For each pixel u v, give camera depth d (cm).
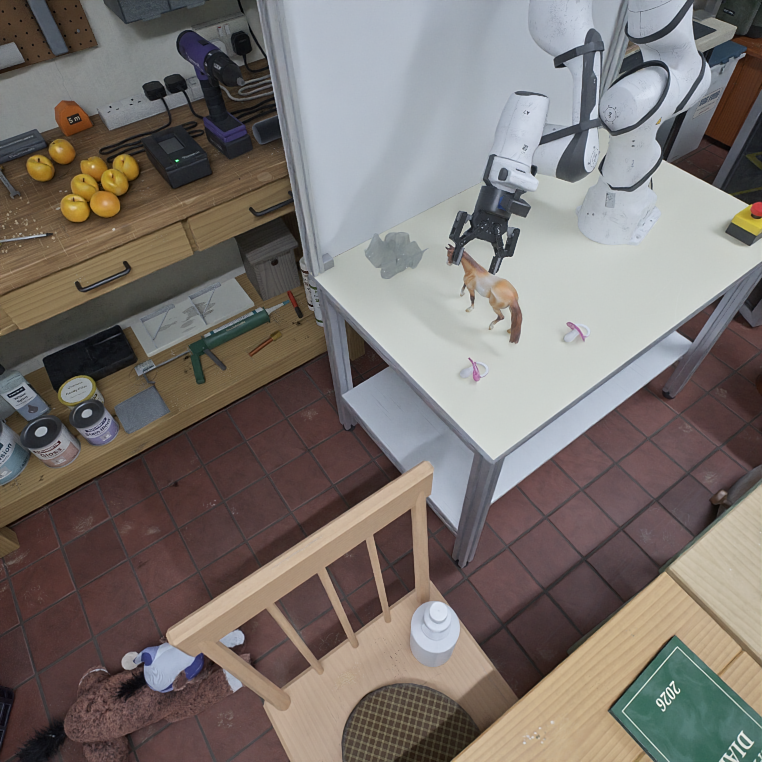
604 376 113.5
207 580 162.6
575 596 156.7
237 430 192.7
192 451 188.3
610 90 109.3
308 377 205.3
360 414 167.0
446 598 157.5
